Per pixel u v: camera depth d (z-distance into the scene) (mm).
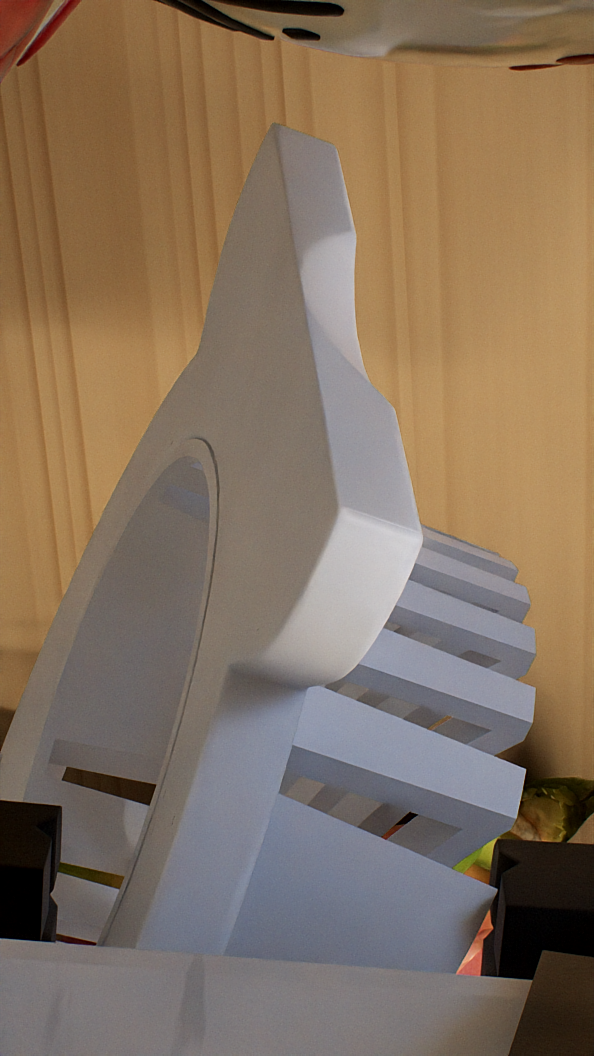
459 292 359
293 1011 192
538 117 344
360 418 219
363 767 234
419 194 354
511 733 242
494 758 239
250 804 221
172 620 283
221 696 221
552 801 390
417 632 256
